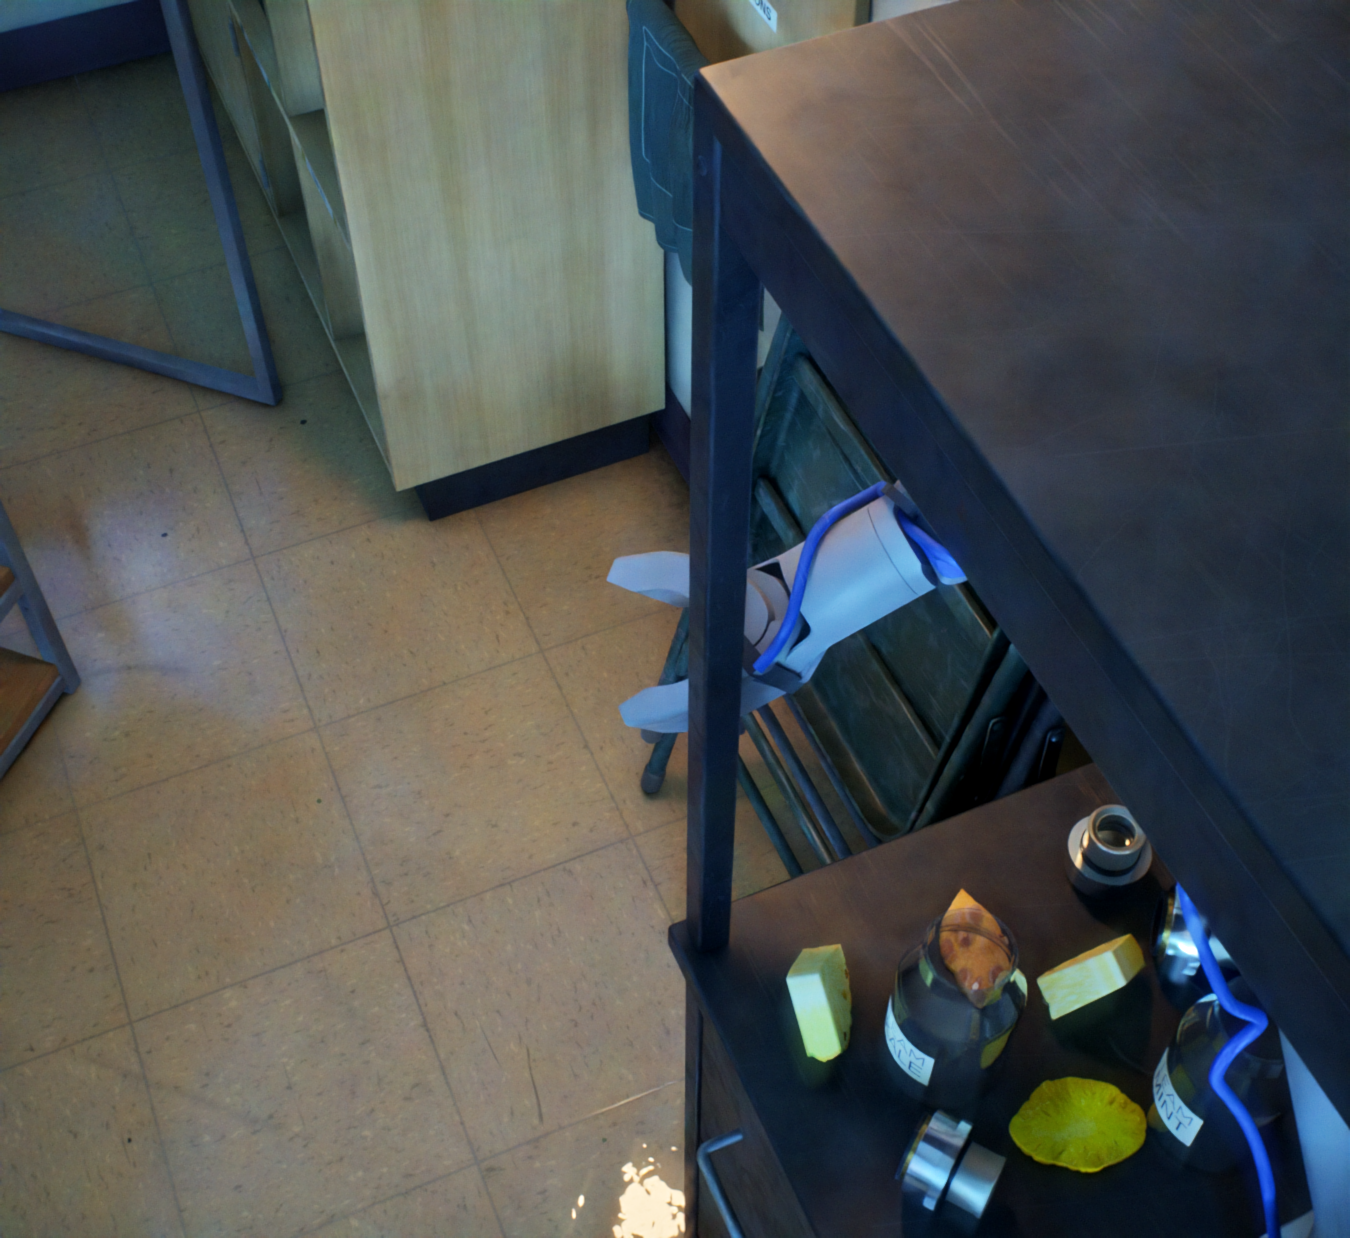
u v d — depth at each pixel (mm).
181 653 2328
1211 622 544
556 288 2225
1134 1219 1151
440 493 2430
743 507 912
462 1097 1944
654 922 2074
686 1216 1716
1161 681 530
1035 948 1272
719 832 1154
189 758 2225
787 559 1107
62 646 2234
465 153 2020
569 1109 1933
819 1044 1200
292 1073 1964
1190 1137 1136
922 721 1608
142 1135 1922
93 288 2776
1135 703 541
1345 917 481
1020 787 1504
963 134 695
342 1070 1965
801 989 1198
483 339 2239
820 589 1088
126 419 2597
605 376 2376
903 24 742
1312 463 584
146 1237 1853
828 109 707
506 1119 1927
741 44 1801
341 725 2254
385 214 2037
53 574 2415
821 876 1311
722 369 829
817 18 1614
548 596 2380
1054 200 670
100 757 2228
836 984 1217
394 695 2282
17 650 2335
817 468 1699
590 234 2183
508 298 2206
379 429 2427
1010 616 610
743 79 720
